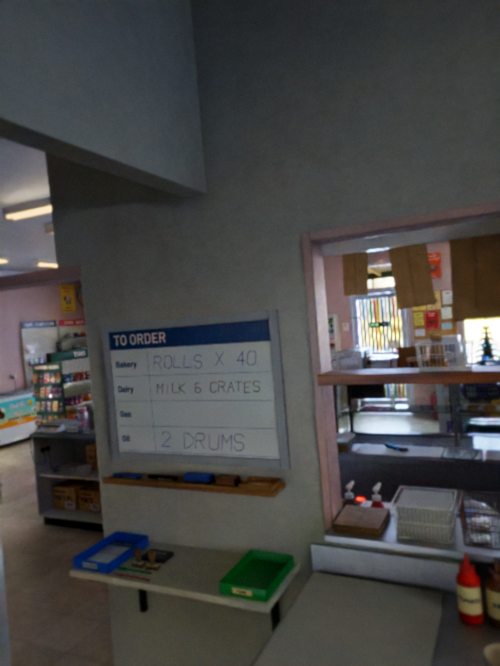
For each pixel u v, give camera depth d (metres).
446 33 1.586
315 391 1.830
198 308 2.031
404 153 1.658
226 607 2.062
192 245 2.024
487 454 3.312
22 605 3.585
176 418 2.100
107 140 1.482
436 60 1.602
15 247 7.295
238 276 1.945
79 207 2.261
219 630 2.083
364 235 1.776
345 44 1.718
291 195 1.832
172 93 1.804
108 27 1.521
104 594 3.624
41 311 10.383
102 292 2.237
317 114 1.773
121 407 2.221
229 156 1.929
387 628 1.488
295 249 1.839
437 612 1.548
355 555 1.795
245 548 2.007
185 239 2.036
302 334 1.848
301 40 1.782
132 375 2.184
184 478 2.015
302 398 1.864
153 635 2.232
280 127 1.834
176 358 2.081
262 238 1.892
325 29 1.744
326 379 1.788
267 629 1.988
